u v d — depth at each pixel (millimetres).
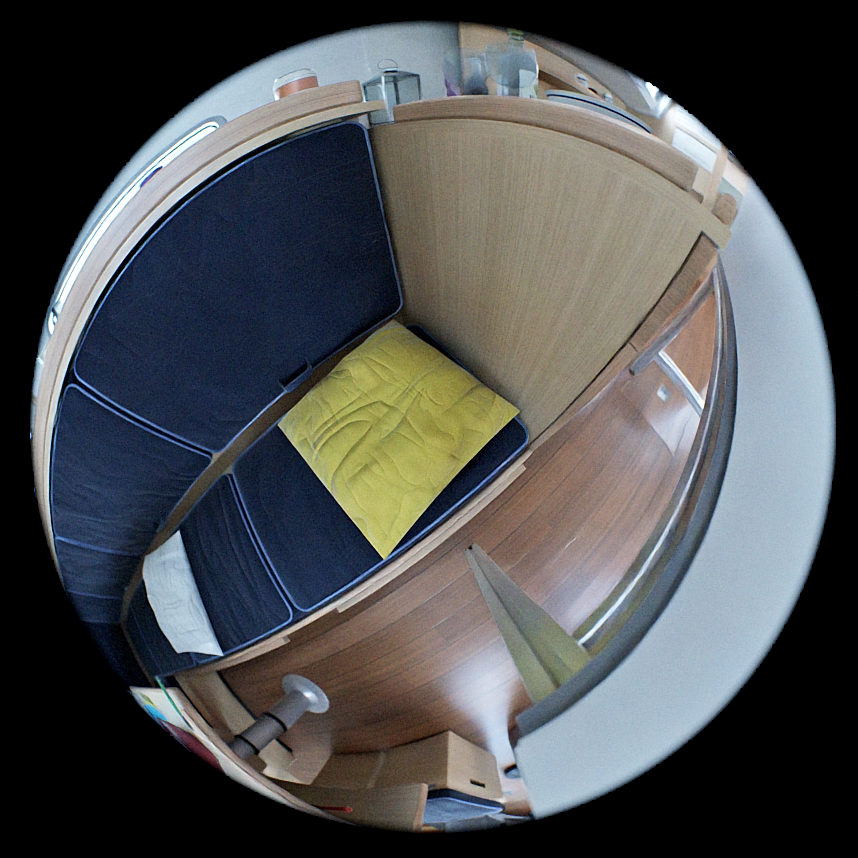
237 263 230
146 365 198
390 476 357
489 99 78
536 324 294
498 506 835
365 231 337
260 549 425
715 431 125
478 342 449
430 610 716
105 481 171
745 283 96
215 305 248
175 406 292
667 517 130
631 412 919
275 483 459
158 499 346
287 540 418
